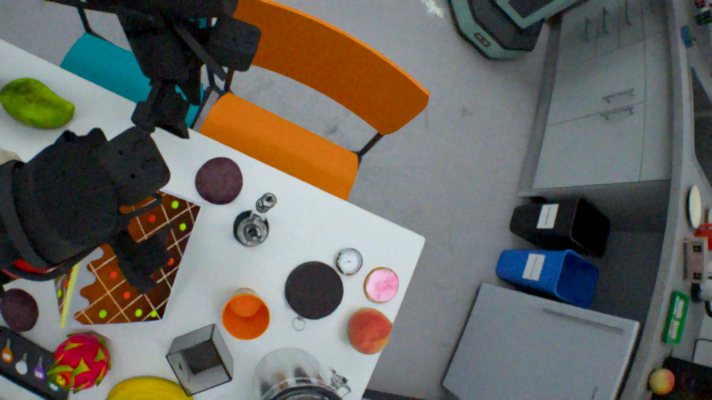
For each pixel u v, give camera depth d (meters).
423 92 0.593
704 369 0.613
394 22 1.488
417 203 1.482
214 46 0.267
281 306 0.551
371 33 1.445
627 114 1.123
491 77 1.671
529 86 1.773
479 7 1.407
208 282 0.513
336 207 0.591
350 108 0.733
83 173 0.157
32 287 0.406
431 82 1.537
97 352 0.388
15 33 0.912
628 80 1.157
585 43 1.482
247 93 1.256
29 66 0.411
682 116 0.844
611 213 1.348
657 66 1.021
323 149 0.896
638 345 0.788
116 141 0.202
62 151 0.144
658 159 0.935
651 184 0.963
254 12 0.527
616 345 0.813
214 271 0.518
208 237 0.517
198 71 0.357
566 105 1.495
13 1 0.897
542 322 1.123
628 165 1.056
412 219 1.470
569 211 1.303
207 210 0.518
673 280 0.761
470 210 1.579
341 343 0.583
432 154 1.519
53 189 0.133
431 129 1.523
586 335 0.929
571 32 1.615
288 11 0.517
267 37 0.587
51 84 0.428
